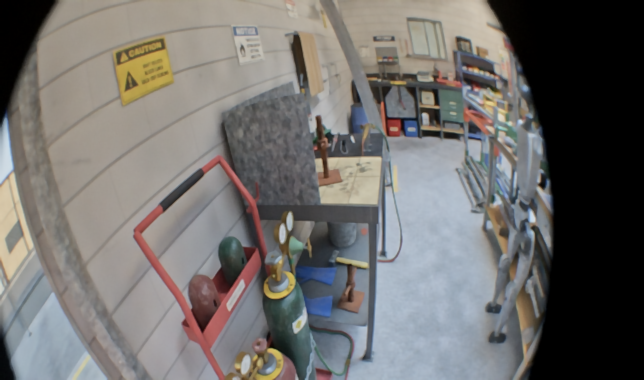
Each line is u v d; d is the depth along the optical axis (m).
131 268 0.703
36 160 0.310
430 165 2.909
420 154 3.254
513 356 0.699
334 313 1.362
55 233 0.385
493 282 1.216
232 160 1.170
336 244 1.796
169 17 0.721
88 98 0.497
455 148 3.148
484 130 1.618
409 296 1.548
